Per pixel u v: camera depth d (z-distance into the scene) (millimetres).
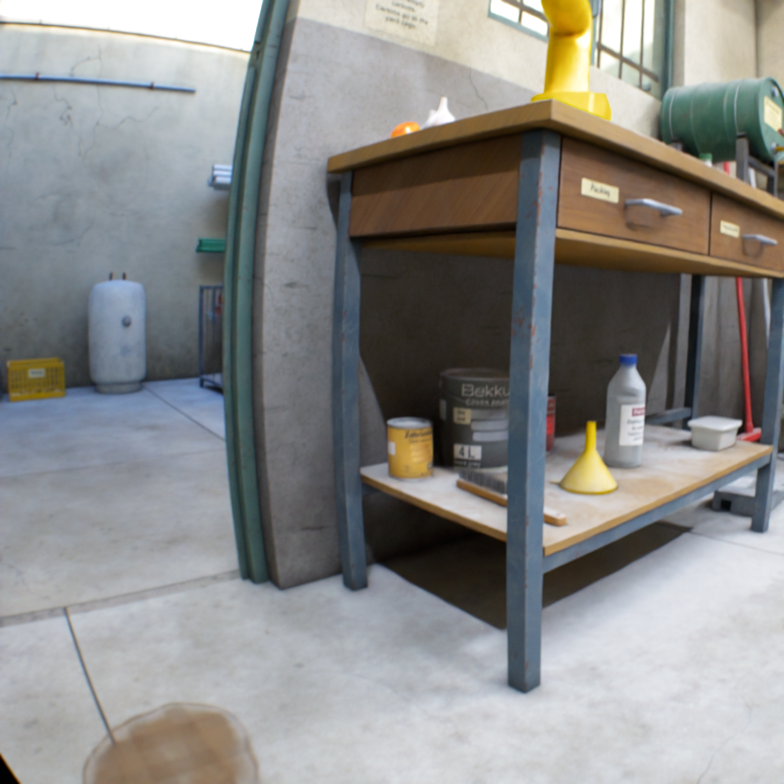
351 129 1153
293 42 1000
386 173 1019
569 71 1022
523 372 844
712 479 1339
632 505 1110
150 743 572
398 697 841
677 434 1731
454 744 747
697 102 1912
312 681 837
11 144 2256
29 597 789
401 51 1214
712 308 2523
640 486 1228
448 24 1302
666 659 1021
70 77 2478
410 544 1401
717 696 904
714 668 991
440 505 1041
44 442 1761
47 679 596
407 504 1387
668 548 1547
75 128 2626
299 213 1090
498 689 900
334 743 700
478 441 1244
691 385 2274
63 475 1480
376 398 1294
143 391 3016
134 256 3163
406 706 821
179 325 3505
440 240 991
